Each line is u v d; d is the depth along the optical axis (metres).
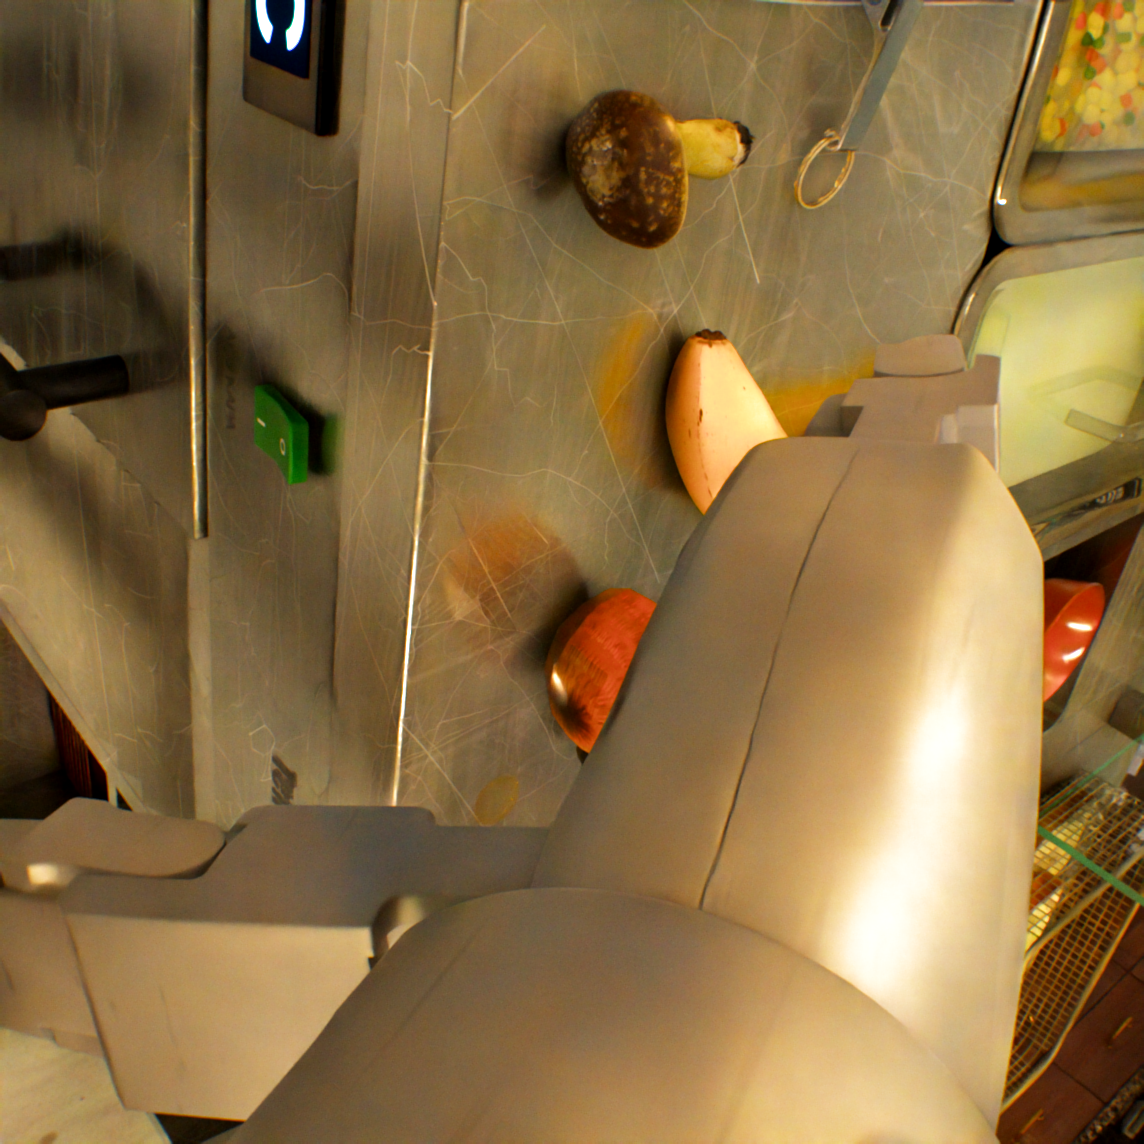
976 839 0.101
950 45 0.394
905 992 0.090
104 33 0.439
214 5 0.379
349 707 0.399
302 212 0.368
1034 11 0.417
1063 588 0.749
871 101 0.362
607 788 0.106
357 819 0.134
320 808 0.137
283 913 0.118
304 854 0.128
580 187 0.306
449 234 0.299
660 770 0.105
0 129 0.554
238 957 0.119
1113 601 0.795
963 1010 0.096
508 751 0.420
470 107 0.285
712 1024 0.075
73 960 0.131
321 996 0.119
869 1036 0.078
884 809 0.097
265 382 0.414
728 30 0.327
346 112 0.337
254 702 0.491
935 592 0.111
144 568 0.594
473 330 0.319
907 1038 0.080
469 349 0.322
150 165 0.434
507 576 0.376
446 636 0.371
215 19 0.381
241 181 0.393
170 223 0.433
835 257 0.408
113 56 0.438
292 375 0.398
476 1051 0.072
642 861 0.097
